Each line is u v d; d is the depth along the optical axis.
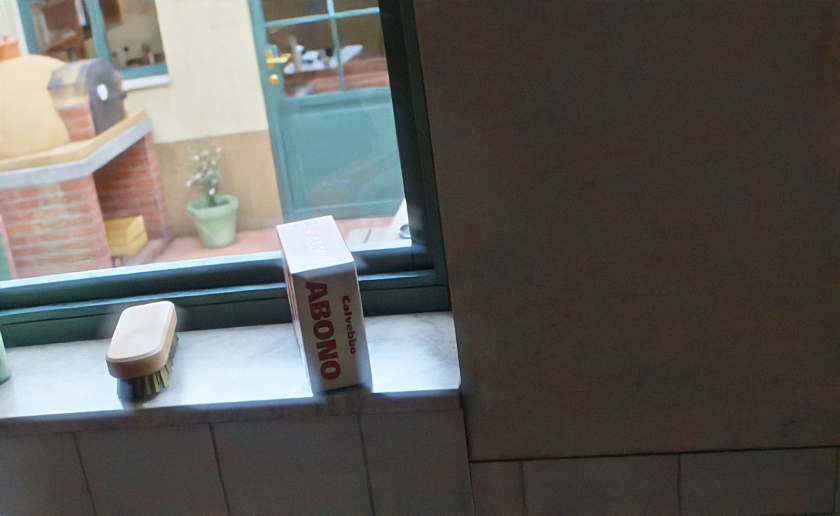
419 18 0.934
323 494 1.171
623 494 1.111
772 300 0.996
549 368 1.068
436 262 1.236
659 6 0.893
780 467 1.066
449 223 1.018
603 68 0.927
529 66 0.938
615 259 1.006
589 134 0.956
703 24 0.893
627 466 1.095
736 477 1.080
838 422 1.039
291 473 1.166
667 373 1.049
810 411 1.039
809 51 0.886
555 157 0.972
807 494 1.074
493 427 1.108
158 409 1.147
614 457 1.094
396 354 1.170
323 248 1.109
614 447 1.095
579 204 0.988
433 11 0.929
